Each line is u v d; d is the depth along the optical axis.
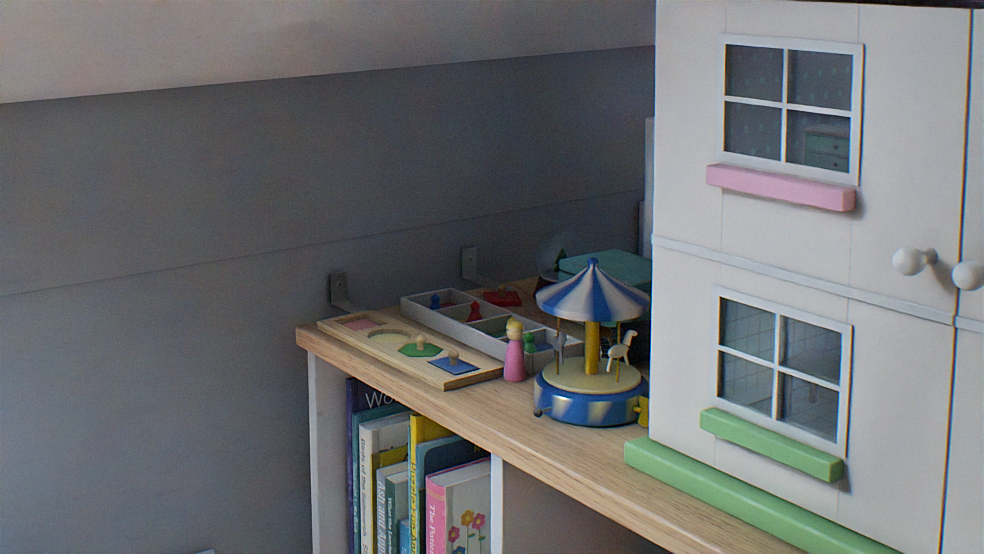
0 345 1.352
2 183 1.331
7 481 1.371
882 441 0.855
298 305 1.542
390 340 1.398
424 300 1.521
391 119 1.580
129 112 1.397
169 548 1.484
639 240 1.828
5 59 1.247
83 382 1.406
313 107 1.520
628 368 1.203
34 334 1.370
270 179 1.499
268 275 1.516
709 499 0.979
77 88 1.349
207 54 1.380
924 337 0.820
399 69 1.579
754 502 0.940
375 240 1.592
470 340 1.383
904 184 0.824
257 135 1.484
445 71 1.616
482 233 1.681
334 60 1.499
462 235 1.663
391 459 1.467
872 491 0.865
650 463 1.036
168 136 1.425
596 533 1.234
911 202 0.821
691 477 0.995
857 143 0.852
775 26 0.909
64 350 1.390
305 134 1.518
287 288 1.532
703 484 0.984
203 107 1.444
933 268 0.810
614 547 1.250
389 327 1.427
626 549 1.259
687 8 0.983
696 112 0.984
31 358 1.371
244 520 1.534
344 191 1.555
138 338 1.436
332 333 1.431
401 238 1.612
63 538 1.412
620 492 1.011
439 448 1.370
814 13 0.877
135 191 1.411
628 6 1.652
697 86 0.981
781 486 0.937
